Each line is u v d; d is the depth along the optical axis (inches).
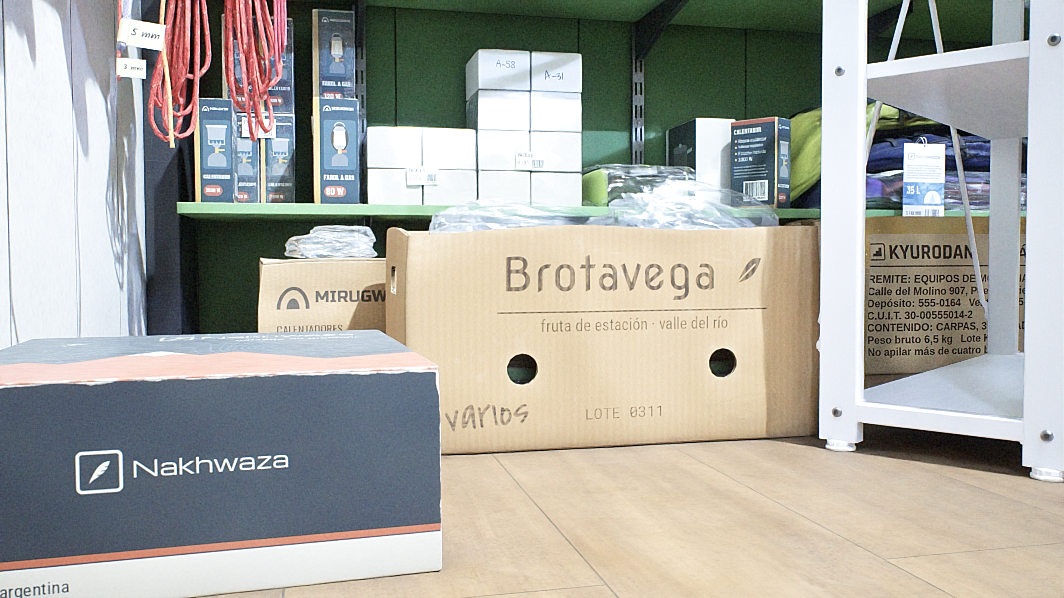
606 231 36.37
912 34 81.67
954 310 59.85
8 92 35.27
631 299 36.68
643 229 36.74
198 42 49.99
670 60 78.54
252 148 65.29
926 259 59.40
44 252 39.60
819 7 72.76
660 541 24.47
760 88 80.62
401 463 21.78
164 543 20.28
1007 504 28.01
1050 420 30.85
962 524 25.93
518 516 26.89
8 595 19.40
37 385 19.41
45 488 19.53
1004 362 50.10
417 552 21.98
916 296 59.36
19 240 36.34
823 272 36.10
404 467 21.81
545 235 35.65
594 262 36.23
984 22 77.59
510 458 34.72
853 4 34.96
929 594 20.55
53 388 19.50
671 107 78.72
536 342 35.80
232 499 20.67
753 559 22.98
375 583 21.37
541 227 35.61
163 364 22.59
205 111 58.87
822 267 36.12
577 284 36.03
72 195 44.19
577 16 75.20
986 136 52.46
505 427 35.61
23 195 36.90
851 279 35.34
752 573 21.96
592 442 36.42
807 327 38.64
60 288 41.96
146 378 20.09
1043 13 30.62
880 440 37.89
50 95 40.77
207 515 20.53
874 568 22.28
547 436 36.01
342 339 29.55
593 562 22.79
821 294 36.19
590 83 76.93
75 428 19.66
